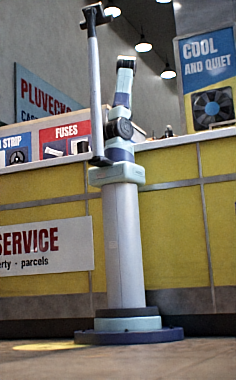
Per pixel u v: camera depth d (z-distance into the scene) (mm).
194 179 2652
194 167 2669
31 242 2990
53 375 1338
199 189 2634
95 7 2696
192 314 2573
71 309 2801
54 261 2902
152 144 2773
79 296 2796
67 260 2868
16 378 1311
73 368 1466
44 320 2915
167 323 2617
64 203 2954
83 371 1392
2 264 3044
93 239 2831
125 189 2522
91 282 2785
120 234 2468
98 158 2455
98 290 2759
